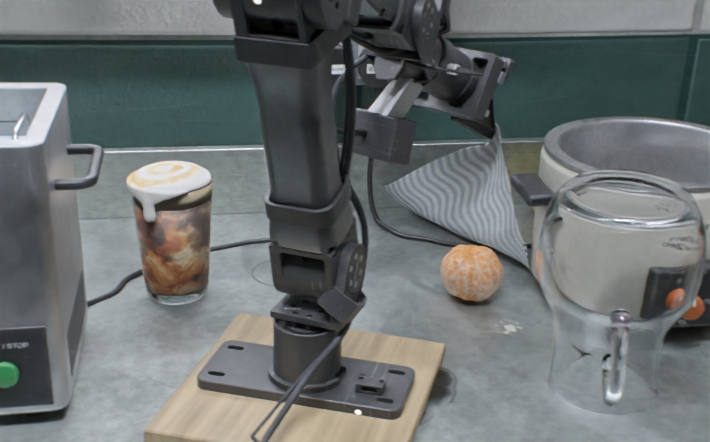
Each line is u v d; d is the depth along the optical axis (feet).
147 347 3.288
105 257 3.903
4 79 4.024
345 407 2.878
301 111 2.521
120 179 4.193
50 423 2.892
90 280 3.720
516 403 3.040
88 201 4.209
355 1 2.484
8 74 4.019
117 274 3.770
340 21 2.426
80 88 4.082
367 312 3.543
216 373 3.014
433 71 3.395
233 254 3.956
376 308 3.573
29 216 2.636
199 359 3.226
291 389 2.790
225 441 2.748
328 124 2.607
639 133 3.877
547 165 3.507
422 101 3.678
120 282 3.676
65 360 2.847
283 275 2.863
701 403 3.075
